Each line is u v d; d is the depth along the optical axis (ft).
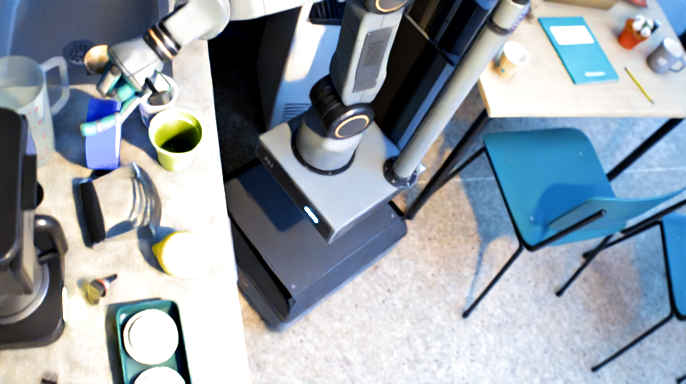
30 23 4.421
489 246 7.532
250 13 3.054
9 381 2.785
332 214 4.750
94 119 3.159
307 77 6.558
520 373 6.831
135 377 2.965
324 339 6.433
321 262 5.912
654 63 6.142
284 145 4.928
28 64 4.252
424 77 4.561
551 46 5.894
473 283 7.226
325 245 6.008
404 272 7.055
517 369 6.845
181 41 2.967
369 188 4.950
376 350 6.525
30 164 2.166
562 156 6.530
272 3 3.063
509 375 6.785
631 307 7.683
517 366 6.863
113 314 3.091
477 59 3.763
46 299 2.884
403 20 4.434
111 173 3.336
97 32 4.543
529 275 7.489
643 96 5.953
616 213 5.268
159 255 3.151
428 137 4.503
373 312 6.724
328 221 4.716
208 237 3.437
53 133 3.469
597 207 5.052
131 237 3.258
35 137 3.425
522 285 7.394
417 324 6.792
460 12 4.017
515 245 7.644
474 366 6.728
